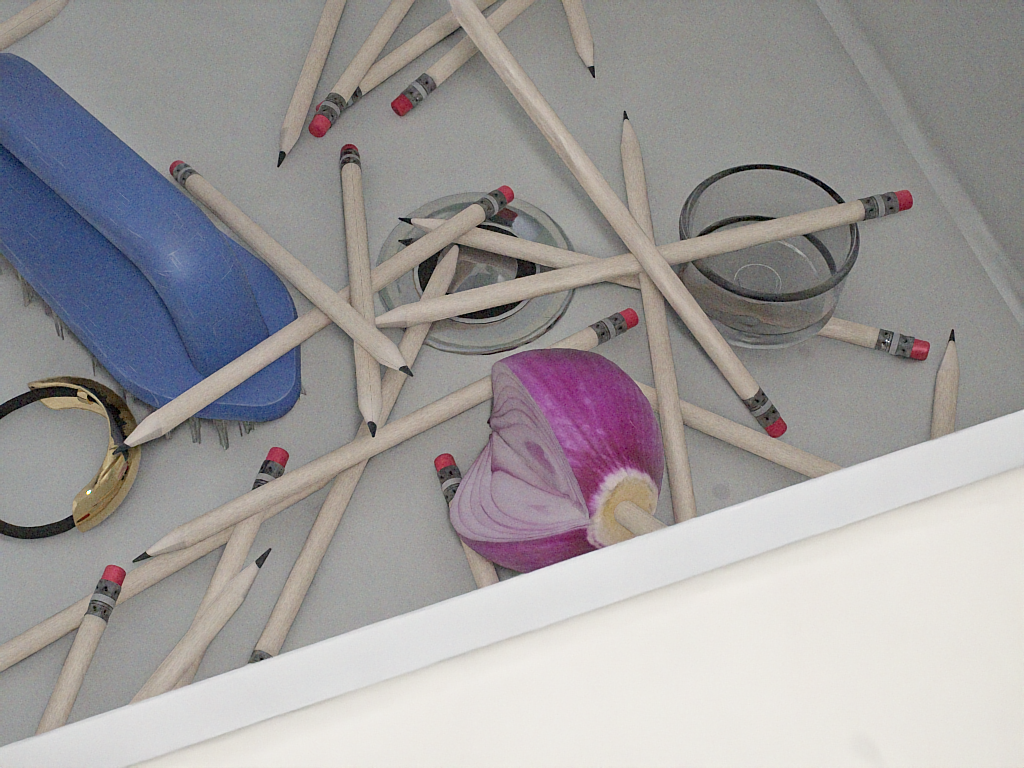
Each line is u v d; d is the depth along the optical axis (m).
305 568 0.577
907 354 0.622
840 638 0.162
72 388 0.610
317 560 0.580
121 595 0.571
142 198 0.561
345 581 0.582
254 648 0.570
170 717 0.196
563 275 0.586
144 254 0.555
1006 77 0.614
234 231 0.623
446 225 0.633
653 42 0.708
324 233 0.659
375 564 0.585
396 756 0.156
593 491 0.525
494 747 0.157
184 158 0.679
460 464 0.605
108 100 0.695
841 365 0.625
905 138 0.680
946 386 0.587
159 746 0.194
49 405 0.618
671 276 0.586
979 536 0.168
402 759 0.156
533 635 0.164
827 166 0.673
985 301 0.639
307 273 0.581
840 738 0.157
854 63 0.701
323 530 0.584
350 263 0.598
